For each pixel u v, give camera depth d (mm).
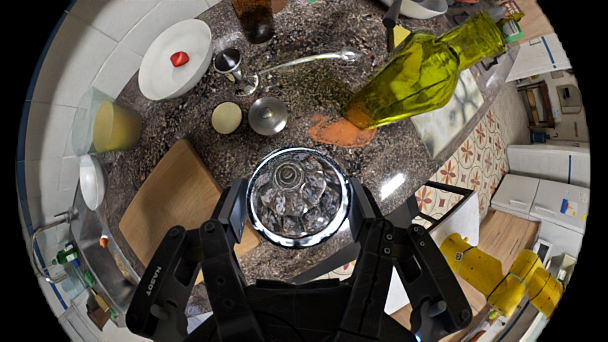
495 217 1181
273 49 278
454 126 309
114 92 243
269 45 277
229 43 271
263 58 279
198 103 280
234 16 264
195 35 240
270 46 277
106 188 259
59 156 136
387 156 307
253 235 285
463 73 298
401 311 1232
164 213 273
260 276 316
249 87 268
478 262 325
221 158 292
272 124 283
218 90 280
